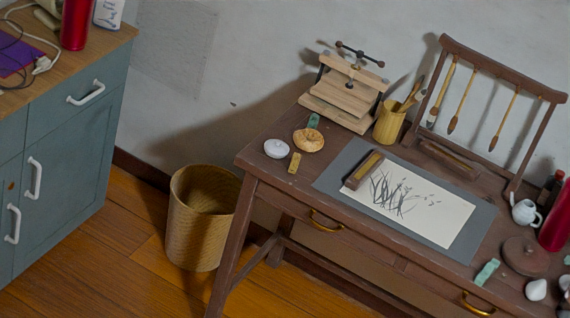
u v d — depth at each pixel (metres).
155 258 3.368
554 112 2.791
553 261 2.651
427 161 2.877
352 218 2.583
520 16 2.706
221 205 3.437
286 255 3.510
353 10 2.944
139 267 3.315
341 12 2.966
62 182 3.033
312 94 2.959
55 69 2.703
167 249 3.370
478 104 2.895
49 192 2.984
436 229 2.627
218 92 3.327
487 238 2.659
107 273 3.254
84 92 2.866
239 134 3.369
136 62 3.430
